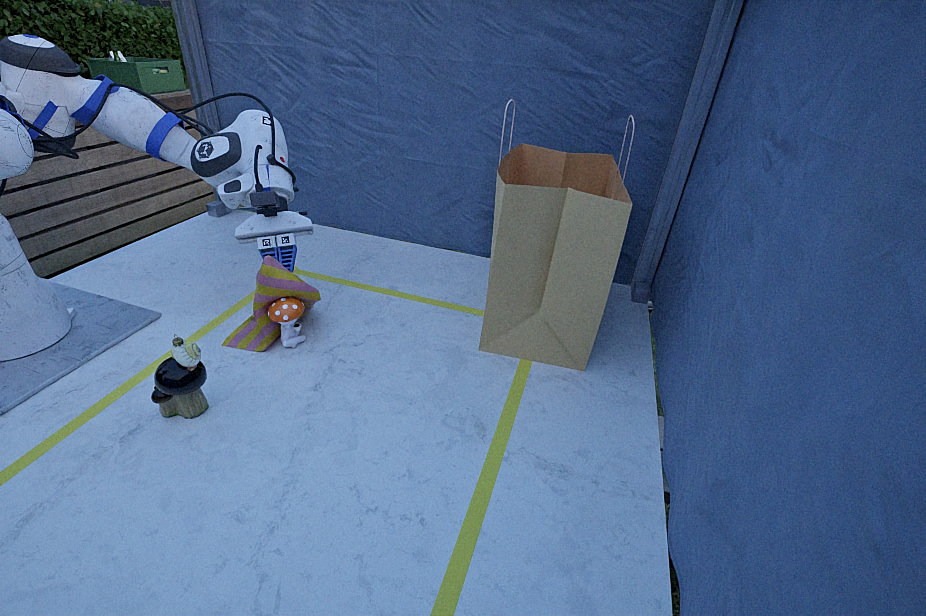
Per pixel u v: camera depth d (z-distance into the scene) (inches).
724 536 16.24
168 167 105.57
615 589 19.02
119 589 17.59
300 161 47.86
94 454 22.95
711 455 18.51
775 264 16.79
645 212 39.42
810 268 14.15
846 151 13.58
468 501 22.27
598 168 35.90
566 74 35.96
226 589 17.97
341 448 24.53
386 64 39.86
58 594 17.21
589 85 35.81
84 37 102.49
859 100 13.30
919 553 7.94
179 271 39.93
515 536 20.84
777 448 14.05
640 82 34.66
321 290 38.71
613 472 24.33
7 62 29.83
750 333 17.88
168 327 32.76
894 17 12.20
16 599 16.89
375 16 37.98
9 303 27.11
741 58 27.15
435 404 27.91
